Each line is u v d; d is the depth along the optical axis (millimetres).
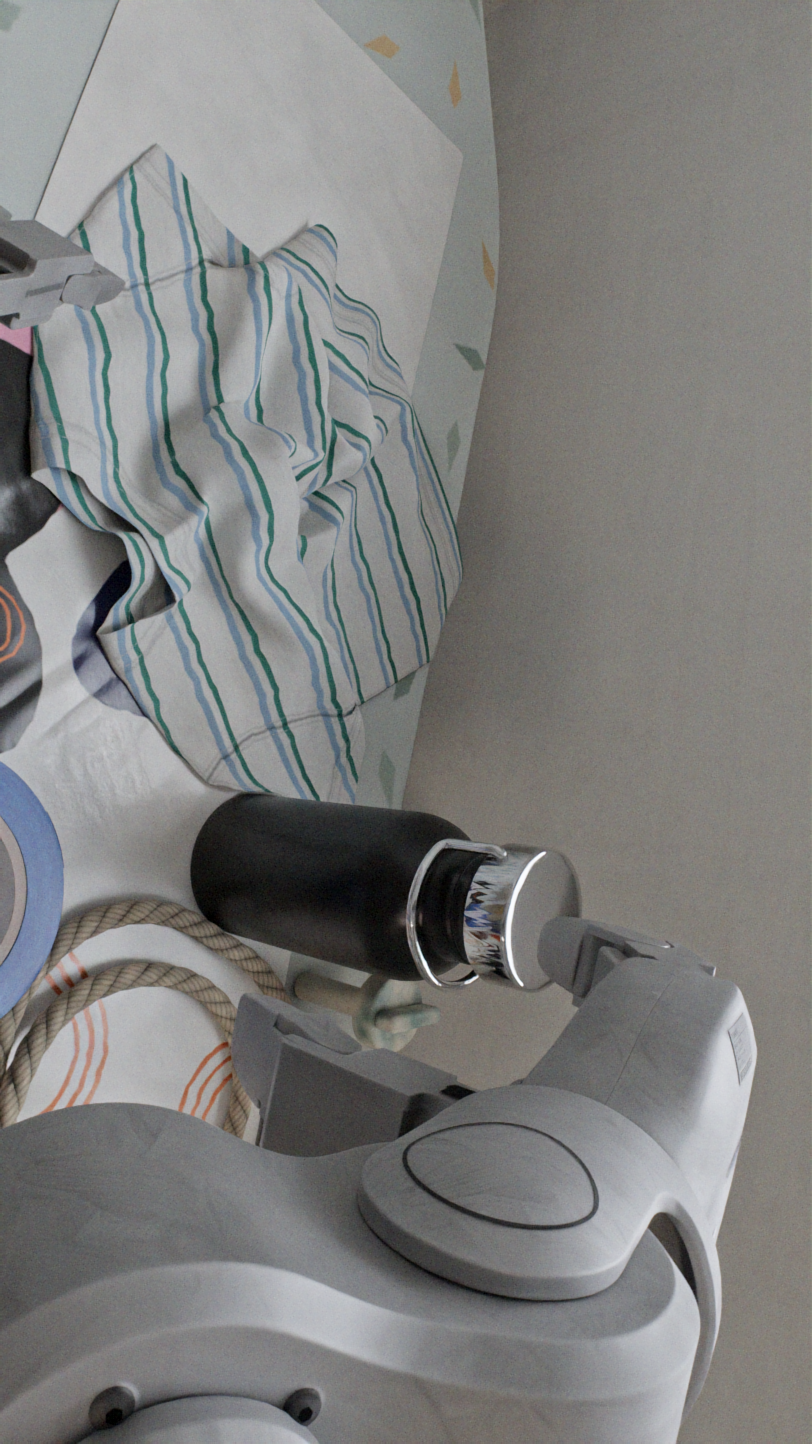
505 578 705
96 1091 409
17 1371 70
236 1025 241
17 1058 365
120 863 421
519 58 891
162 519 417
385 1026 438
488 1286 97
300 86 498
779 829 511
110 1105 110
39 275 278
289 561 470
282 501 435
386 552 551
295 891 395
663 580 610
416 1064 199
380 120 548
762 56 675
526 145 841
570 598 658
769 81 663
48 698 394
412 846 373
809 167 617
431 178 585
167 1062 439
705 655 574
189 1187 94
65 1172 94
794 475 564
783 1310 434
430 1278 98
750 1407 430
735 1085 171
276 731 484
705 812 545
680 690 579
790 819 508
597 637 633
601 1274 101
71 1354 72
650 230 704
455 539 603
